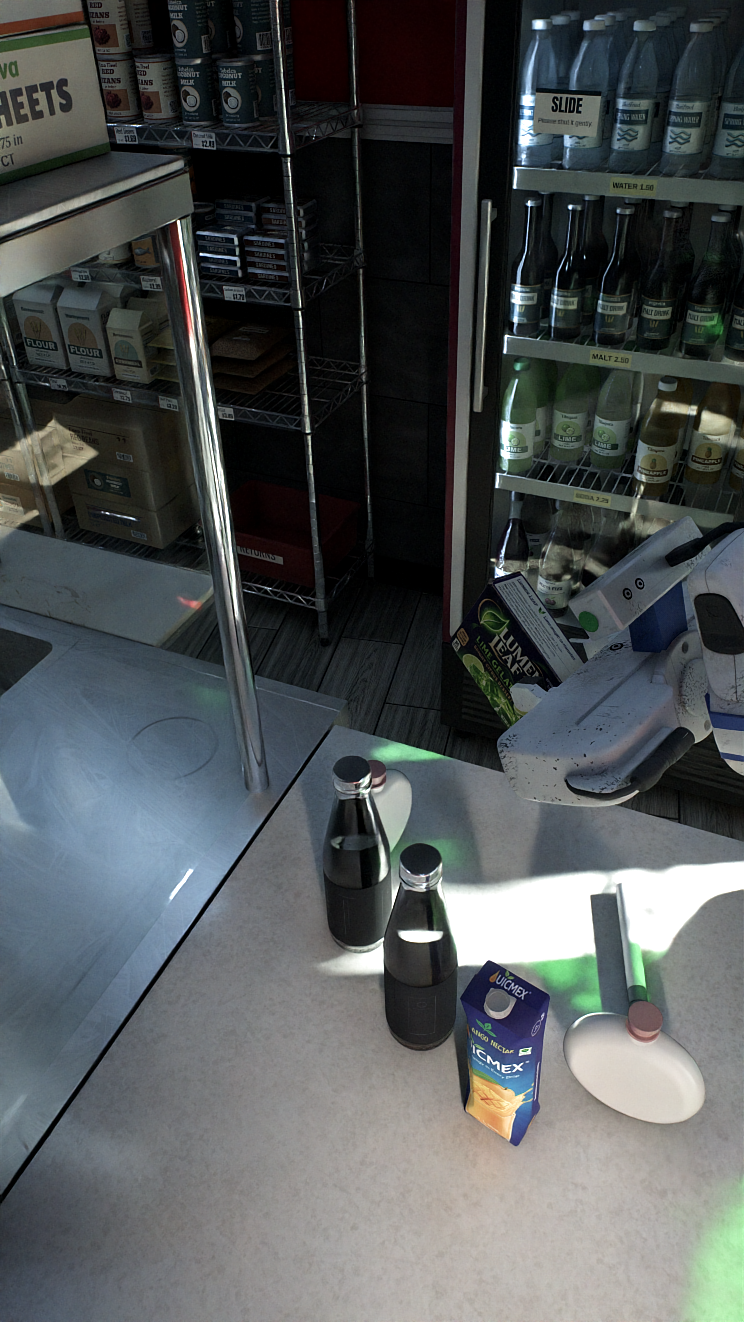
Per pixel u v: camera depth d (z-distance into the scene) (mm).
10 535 1350
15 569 1279
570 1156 664
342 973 783
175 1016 756
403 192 2175
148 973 787
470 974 779
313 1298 600
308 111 2141
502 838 891
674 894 836
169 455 2651
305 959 794
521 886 847
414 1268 612
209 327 2340
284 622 2724
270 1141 677
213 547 766
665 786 2186
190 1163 667
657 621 497
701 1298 595
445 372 2395
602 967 781
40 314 2396
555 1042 731
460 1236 626
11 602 1218
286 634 2679
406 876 617
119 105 1982
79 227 531
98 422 2565
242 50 1890
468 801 929
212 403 695
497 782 948
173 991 773
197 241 2140
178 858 882
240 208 2092
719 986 765
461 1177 655
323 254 2344
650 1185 648
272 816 920
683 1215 633
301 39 2072
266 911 833
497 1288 602
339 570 2920
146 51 1992
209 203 2189
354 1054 727
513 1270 610
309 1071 717
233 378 2304
